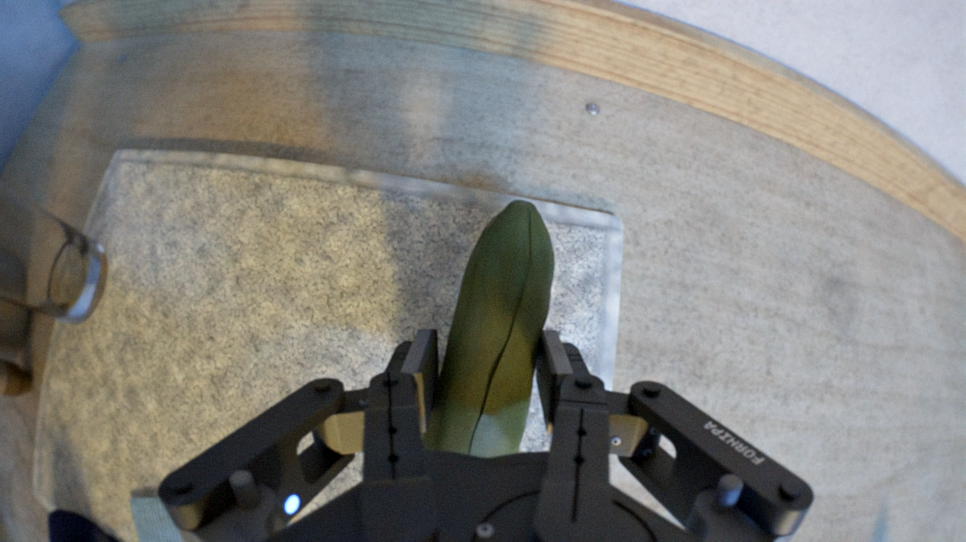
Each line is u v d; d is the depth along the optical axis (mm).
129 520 126
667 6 184
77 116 207
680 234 198
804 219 208
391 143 205
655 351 177
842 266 200
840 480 156
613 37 198
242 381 157
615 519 62
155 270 170
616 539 57
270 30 234
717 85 205
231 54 226
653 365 175
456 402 129
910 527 140
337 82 218
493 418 127
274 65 222
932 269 207
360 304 173
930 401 171
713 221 202
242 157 193
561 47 214
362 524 51
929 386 175
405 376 112
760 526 59
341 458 102
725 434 81
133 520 125
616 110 222
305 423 88
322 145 203
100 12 202
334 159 201
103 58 229
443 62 227
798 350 180
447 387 132
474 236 186
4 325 131
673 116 224
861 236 209
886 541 139
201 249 175
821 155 223
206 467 66
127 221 177
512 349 133
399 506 56
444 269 180
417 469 68
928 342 186
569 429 80
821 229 207
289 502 81
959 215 198
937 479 150
